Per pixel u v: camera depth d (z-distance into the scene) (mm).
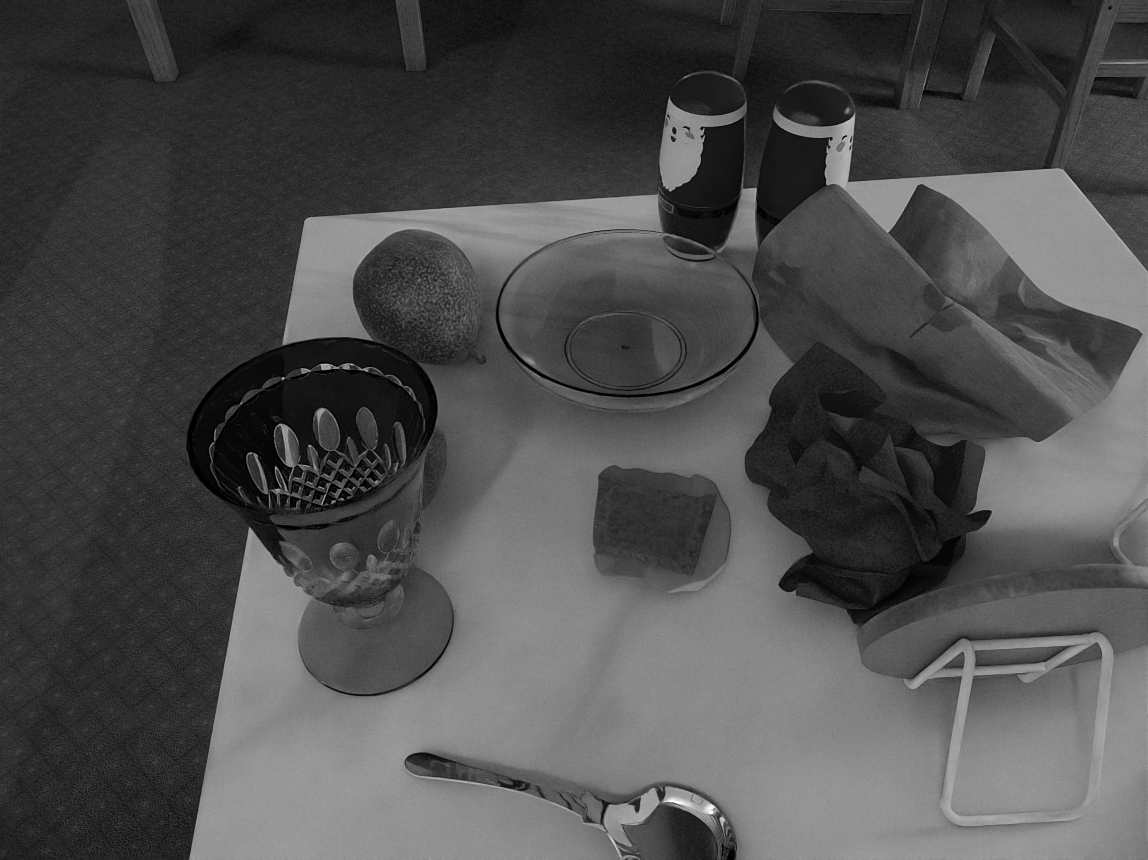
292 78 2427
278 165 2141
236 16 2691
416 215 686
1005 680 427
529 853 378
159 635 1309
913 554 432
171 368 1682
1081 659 405
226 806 393
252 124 2270
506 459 523
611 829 377
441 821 388
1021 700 420
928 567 449
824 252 549
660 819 386
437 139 2207
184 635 1308
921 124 2216
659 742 409
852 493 450
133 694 1248
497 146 2182
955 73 2385
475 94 2352
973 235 588
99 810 1144
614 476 498
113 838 1121
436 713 420
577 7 2692
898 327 523
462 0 2739
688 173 586
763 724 414
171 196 2062
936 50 2259
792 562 472
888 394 551
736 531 486
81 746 1200
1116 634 373
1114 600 334
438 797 395
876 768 400
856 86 2348
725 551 472
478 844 381
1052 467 512
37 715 1230
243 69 2466
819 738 409
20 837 1123
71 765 1183
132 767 1180
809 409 480
